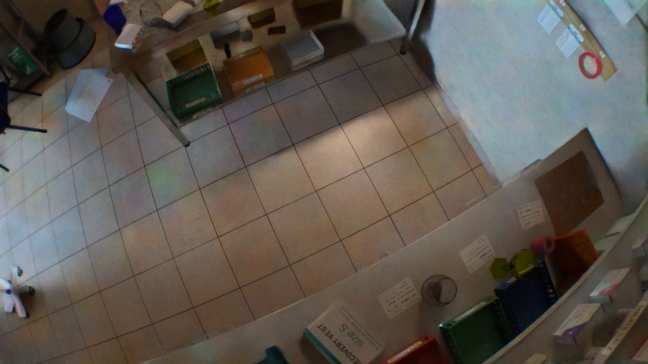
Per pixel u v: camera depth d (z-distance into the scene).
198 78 1.837
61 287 1.663
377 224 1.858
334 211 1.875
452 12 1.592
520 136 1.538
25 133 1.992
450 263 0.920
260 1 1.214
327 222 1.856
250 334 0.852
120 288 1.697
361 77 2.132
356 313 0.877
